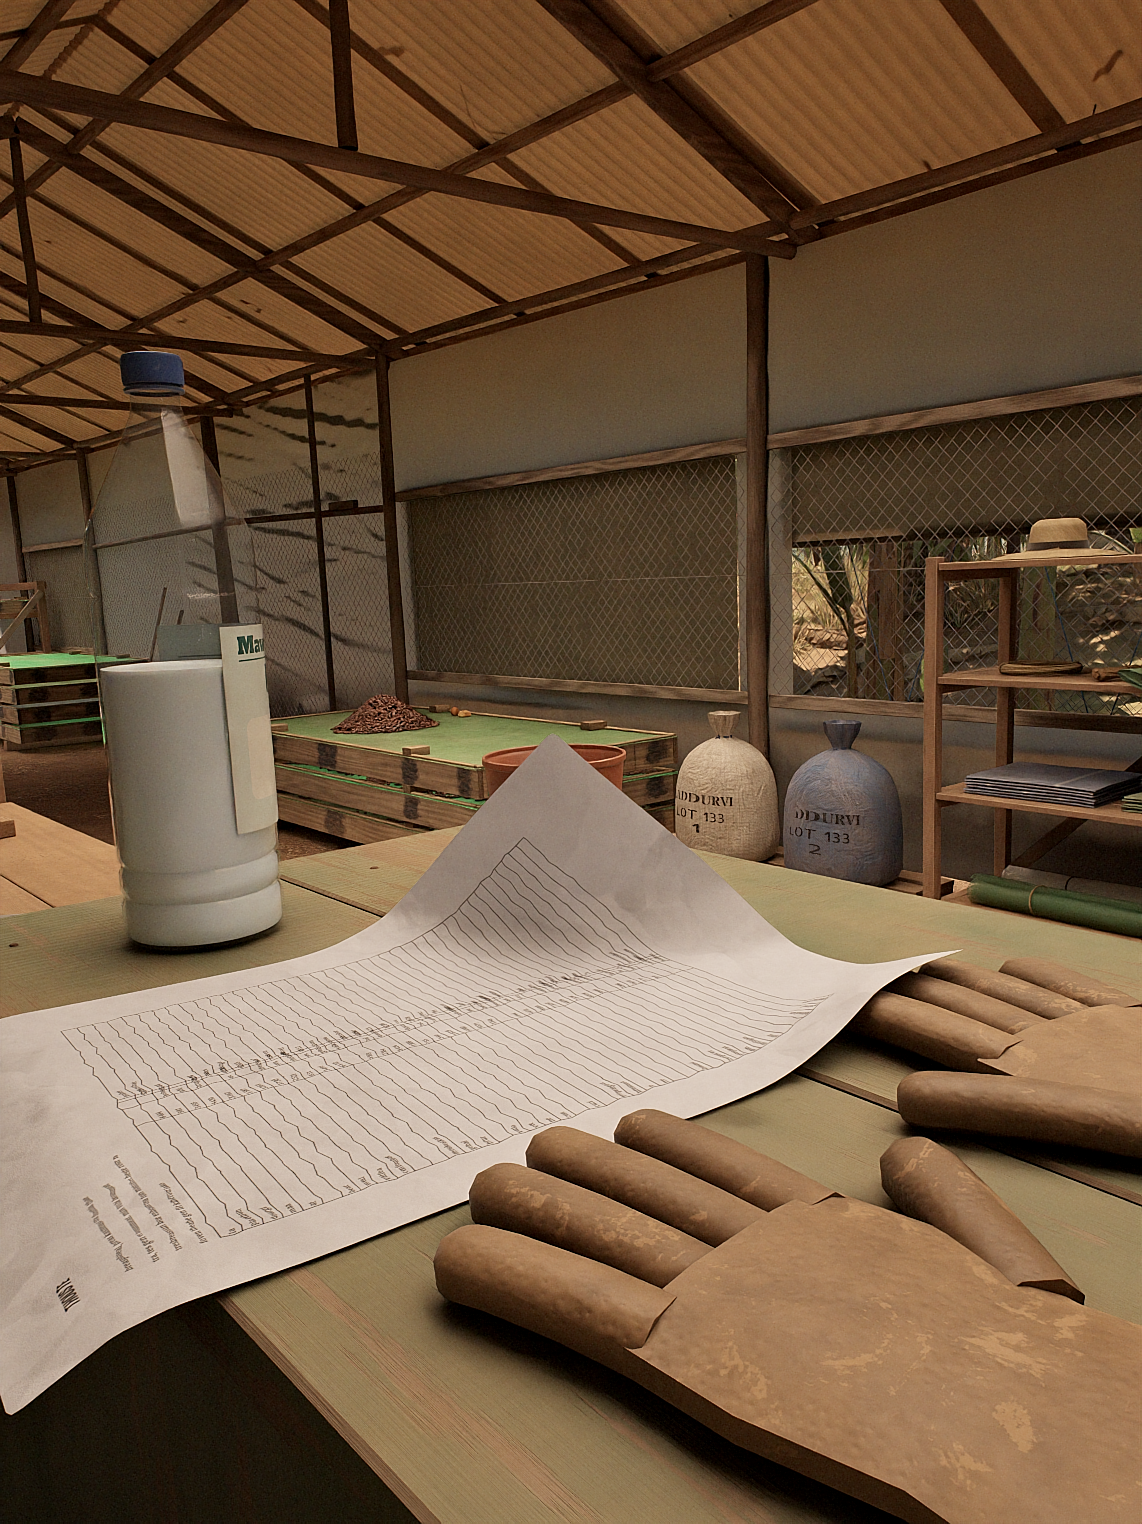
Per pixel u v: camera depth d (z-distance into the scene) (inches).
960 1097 15.54
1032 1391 9.93
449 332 283.22
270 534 359.91
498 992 21.91
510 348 258.74
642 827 23.81
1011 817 174.40
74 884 84.25
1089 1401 9.80
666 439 226.23
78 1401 19.22
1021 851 180.44
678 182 198.60
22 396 330.25
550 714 265.65
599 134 192.28
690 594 227.96
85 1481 19.53
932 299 179.61
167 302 313.71
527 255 237.12
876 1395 9.99
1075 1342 10.55
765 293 203.54
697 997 21.22
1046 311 166.28
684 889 24.20
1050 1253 13.18
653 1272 11.97
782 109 174.25
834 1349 10.51
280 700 370.10
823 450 199.69
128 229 277.27
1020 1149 15.51
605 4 163.81
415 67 188.53
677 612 231.33
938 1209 12.84
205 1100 17.82
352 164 145.67
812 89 168.87
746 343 208.44
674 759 225.39
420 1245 13.81
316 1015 21.17
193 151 234.68
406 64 188.28
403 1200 14.70
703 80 172.74
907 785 194.94
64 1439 20.33
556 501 255.19
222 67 204.53
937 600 157.07
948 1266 11.71
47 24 188.63
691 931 23.90
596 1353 11.23
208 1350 13.51
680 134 178.88
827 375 196.13
